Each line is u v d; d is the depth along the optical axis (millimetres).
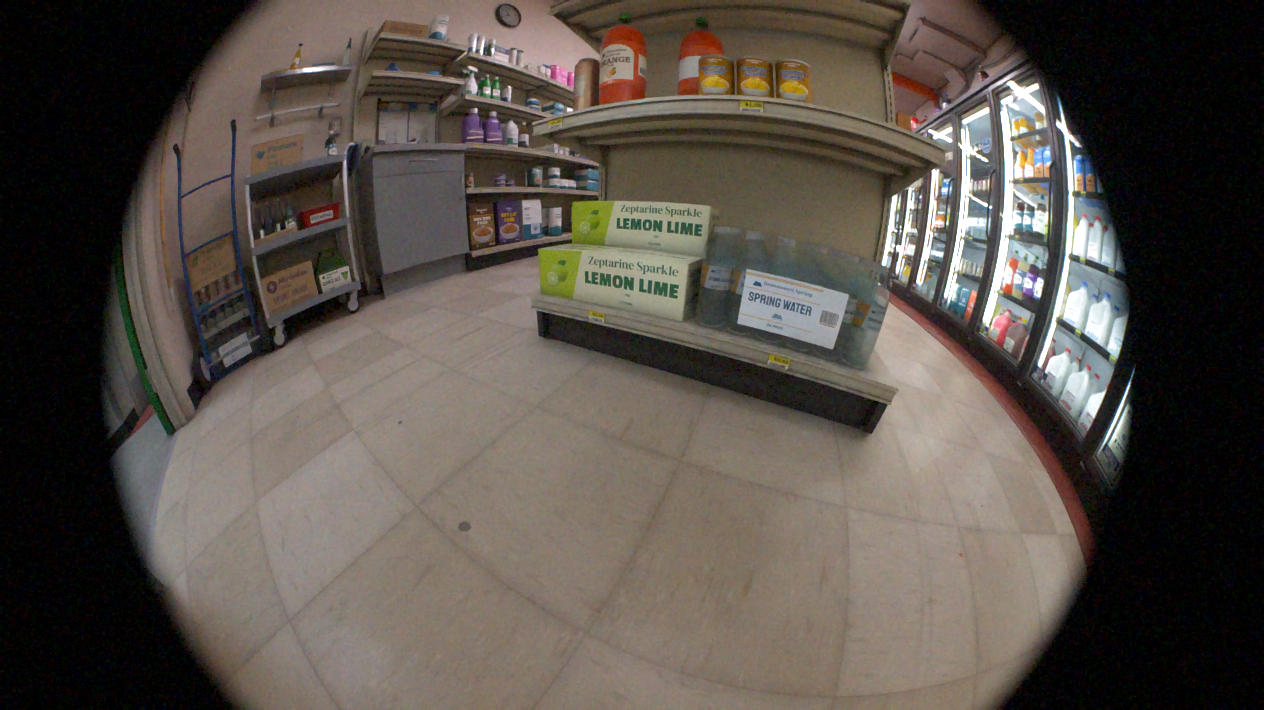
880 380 412
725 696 152
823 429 520
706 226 619
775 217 679
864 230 556
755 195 679
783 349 507
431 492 372
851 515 332
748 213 713
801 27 309
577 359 761
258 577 121
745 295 513
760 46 427
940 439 438
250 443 327
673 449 488
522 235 2169
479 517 350
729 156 660
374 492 346
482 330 924
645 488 415
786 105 316
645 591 275
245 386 511
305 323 1086
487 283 1521
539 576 286
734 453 476
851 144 371
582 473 438
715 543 329
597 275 658
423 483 384
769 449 481
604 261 633
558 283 726
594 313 680
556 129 533
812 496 379
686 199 783
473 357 757
